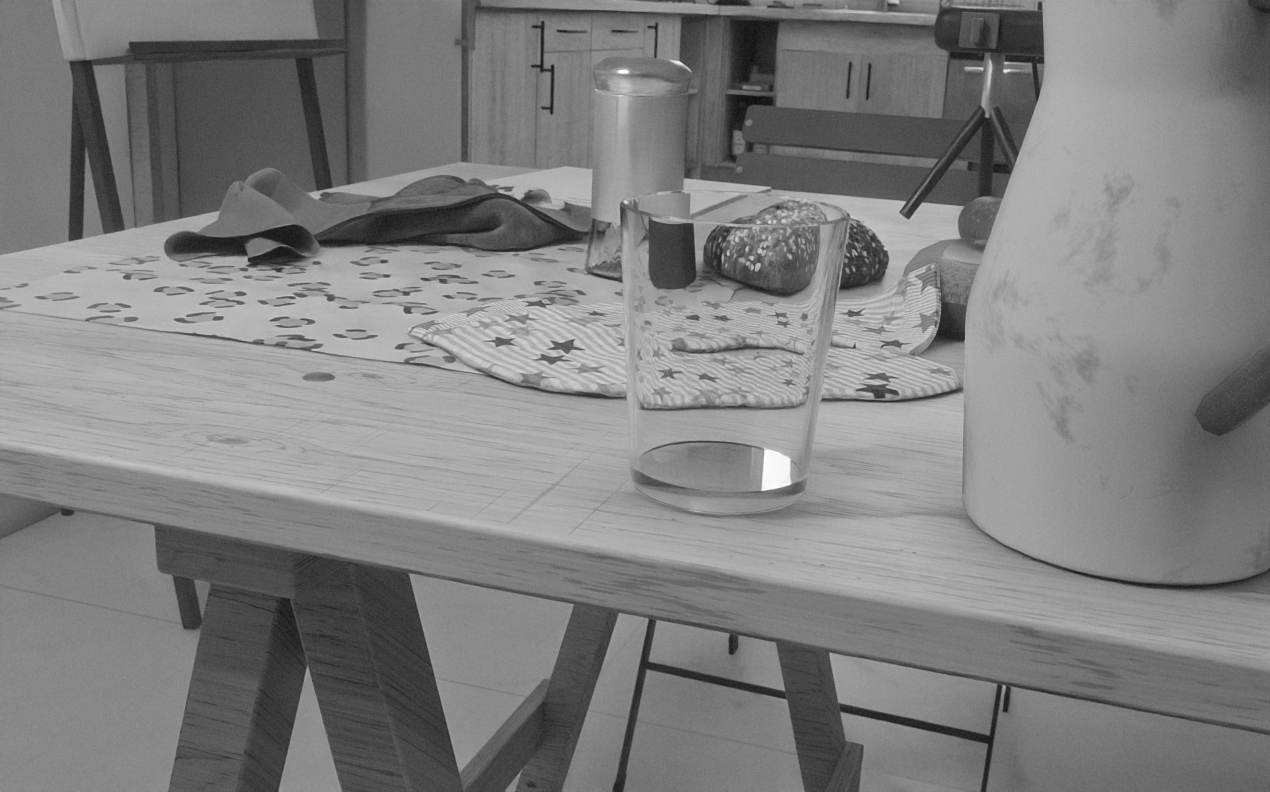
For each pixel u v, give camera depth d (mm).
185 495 446
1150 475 377
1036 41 1009
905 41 6172
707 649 1948
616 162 761
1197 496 378
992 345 402
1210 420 362
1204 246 362
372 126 3545
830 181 1629
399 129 3682
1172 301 364
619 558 400
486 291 734
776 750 1690
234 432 487
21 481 467
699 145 6540
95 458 456
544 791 1316
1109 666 362
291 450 471
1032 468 396
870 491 458
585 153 5082
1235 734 1783
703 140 6590
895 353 627
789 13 6265
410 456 471
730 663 1909
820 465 482
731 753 1679
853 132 1635
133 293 691
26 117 2150
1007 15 1013
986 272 410
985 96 1039
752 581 389
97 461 455
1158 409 370
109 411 504
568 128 4889
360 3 3434
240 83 3603
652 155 758
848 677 1886
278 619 564
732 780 1620
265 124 3611
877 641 381
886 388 568
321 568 521
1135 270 367
